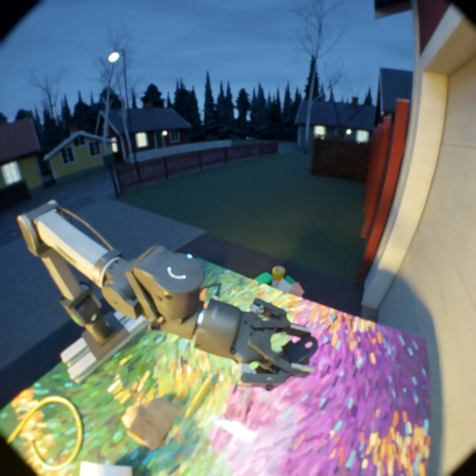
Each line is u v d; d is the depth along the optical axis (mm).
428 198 975
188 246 2674
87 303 405
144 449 259
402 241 1216
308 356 242
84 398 329
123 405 343
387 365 416
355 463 221
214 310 228
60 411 274
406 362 407
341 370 434
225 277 806
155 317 198
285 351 255
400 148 1173
